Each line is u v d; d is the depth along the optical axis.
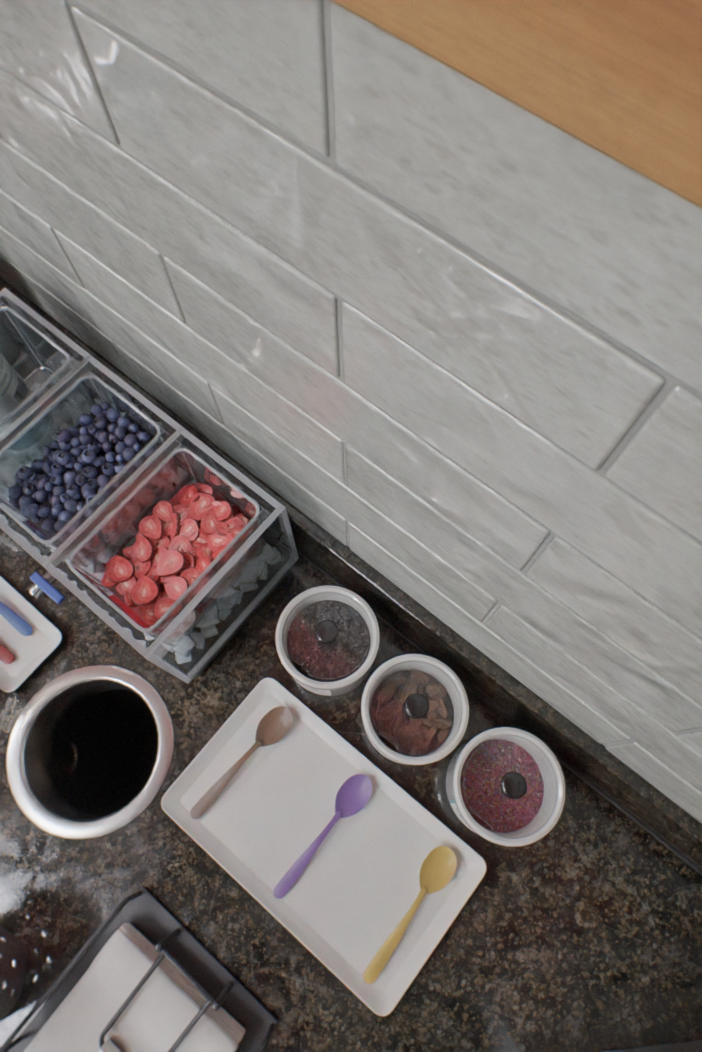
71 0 0.307
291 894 0.692
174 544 0.660
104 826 0.715
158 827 0.717
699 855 0.658
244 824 0.714
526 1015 0.660
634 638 0.419
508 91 0.182
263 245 0.359
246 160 0.307
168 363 0.633
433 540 0.523
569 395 0.282
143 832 0.715
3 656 0.767
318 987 0.668
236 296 0.424
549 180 0.210
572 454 0.313
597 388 0.267
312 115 0.258
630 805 0.689
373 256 0.299
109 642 0.782
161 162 0.359
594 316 0.240
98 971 0.640
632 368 0.247
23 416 0.656
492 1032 0.655
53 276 0.667
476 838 0.712
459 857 0.703
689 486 0.276
